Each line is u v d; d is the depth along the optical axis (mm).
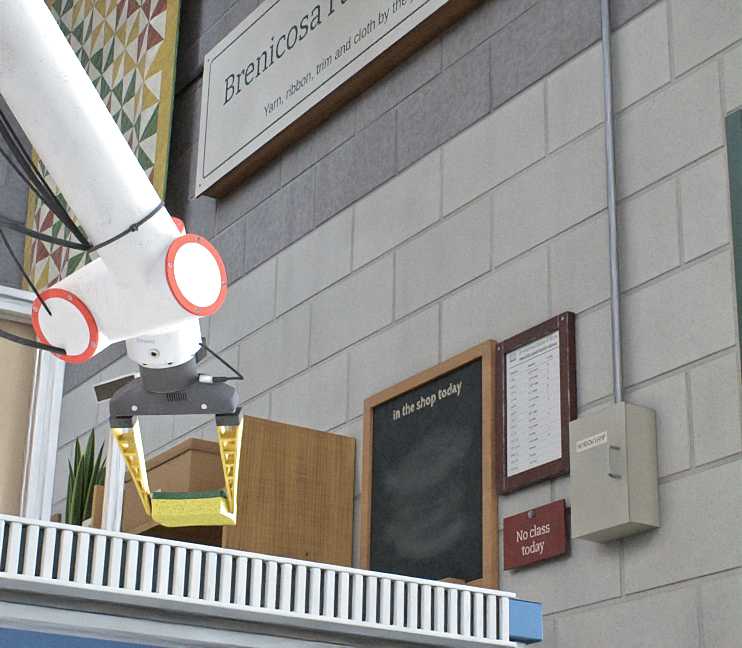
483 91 3909
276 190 4754
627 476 3038
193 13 5612
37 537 1145
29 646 1454
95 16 6113
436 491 3689
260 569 1227
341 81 4373
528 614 1379
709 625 2886
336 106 4507
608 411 3124
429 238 3973
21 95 1475
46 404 2589
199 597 1198
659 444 3100
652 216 3267
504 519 3430
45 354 2605
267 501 3868
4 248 6537
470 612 1317
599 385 3294
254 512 3839
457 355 3718
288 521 3882
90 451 5066
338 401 4177
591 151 3489
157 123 5351
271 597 1225
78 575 1152
